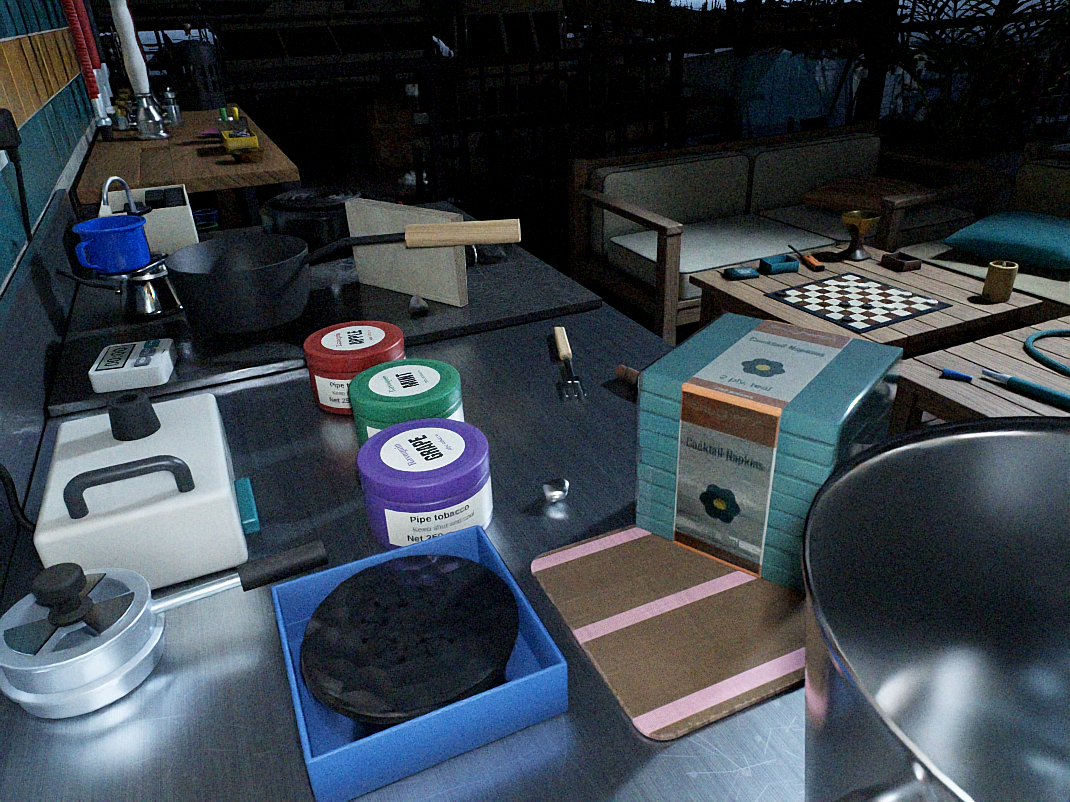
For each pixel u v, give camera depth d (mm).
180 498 479
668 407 470
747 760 371
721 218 3245
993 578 298
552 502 565
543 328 866
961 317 2078
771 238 2929
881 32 3516
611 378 746
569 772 369
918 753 157
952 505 285
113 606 422
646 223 2627
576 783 363
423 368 643
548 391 726
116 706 415
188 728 400
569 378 739
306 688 415
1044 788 325
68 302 957
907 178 3550
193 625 467
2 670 415
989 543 292
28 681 395
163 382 743
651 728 384
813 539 224
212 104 2192
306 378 772
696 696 401
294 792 365
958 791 150
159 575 490
